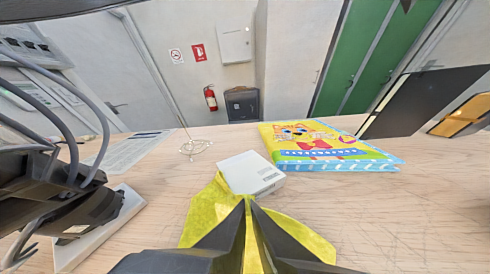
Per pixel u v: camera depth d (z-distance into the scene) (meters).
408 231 0.113
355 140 0.218
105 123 0.104
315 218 0.132
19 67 0.514
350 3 0.777
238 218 0.062
